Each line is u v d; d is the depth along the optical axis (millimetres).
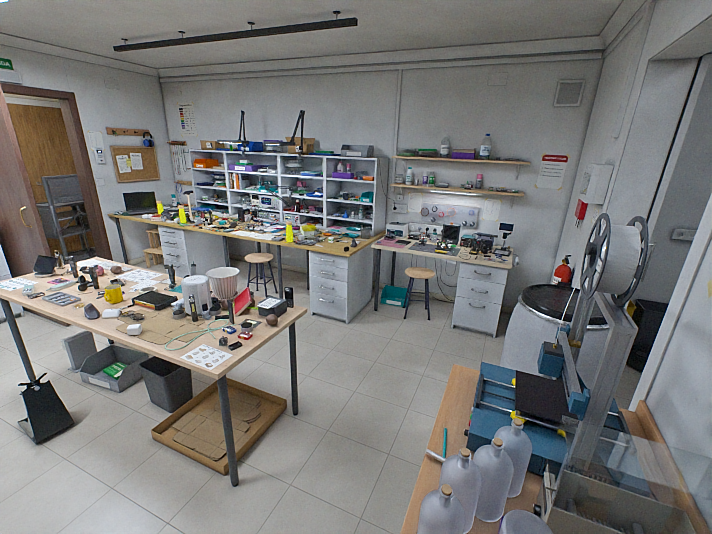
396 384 2547
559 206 3218
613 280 715
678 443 879
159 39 3221
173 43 3023
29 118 4495
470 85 3212
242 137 4425
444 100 3339
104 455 1897
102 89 4076
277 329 1781
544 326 1647
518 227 3418
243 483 1768
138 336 1669
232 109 4357
